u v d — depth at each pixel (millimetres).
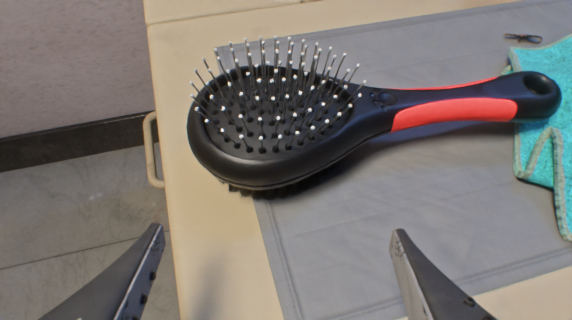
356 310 190
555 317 192
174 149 245
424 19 328
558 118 243
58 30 667
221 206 223
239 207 223
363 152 246
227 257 205
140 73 785
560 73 248
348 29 317
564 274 205
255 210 220
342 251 208
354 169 238
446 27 322
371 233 214
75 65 730
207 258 205
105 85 785
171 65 289
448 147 250
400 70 291
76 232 806
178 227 215
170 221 219
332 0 342
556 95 222
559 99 222
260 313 190
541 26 327
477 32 320
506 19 331
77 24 668
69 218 824
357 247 209
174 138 250
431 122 222
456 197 229
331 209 222
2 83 719
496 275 202
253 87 215
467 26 324
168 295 738
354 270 202
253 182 191
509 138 256
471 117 223
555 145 219
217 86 211
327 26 321
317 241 211
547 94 222
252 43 304
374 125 208
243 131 198
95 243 793
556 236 216
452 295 123
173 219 218
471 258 207
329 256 206
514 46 311
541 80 231
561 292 199
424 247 210
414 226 217
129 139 910
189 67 288
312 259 205
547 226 219
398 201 226
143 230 813
